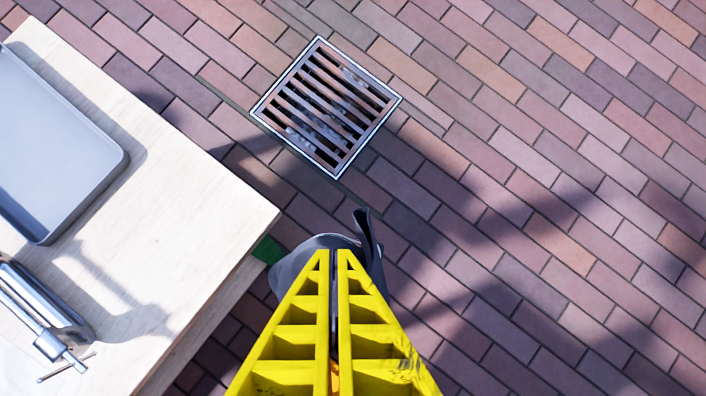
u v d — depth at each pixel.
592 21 1.423
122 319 0.608
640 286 1.291
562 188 1.326
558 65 1.390
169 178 0.643
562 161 1.340
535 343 1.249
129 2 1.349
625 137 1.364
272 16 1.365
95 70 0.663
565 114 1.370
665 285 1.295
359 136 1.441
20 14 1.323
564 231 1.309
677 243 1.318
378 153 1.319
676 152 1.365
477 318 1.251
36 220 0.621
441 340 1.237
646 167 1.352
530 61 1.394
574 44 1.407
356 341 0.142
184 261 0.625
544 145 1.345
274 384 0.129
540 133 1.353
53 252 0.617
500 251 1.284
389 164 1.309
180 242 0.629
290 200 1.280
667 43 1.426
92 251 0.621
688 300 1.292
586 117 1.367
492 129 1.344
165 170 0.645
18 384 0.587
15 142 0.637
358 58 1.358
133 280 0.617
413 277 1.260
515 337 1.248
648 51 1.418
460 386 1.224
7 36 1.311
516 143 1.341
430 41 1.381
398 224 1.282
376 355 0.145
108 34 1.328
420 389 0.125
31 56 0.661
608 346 1.258
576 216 1.316
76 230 0.624
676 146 1.369
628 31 1.426
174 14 1.349
